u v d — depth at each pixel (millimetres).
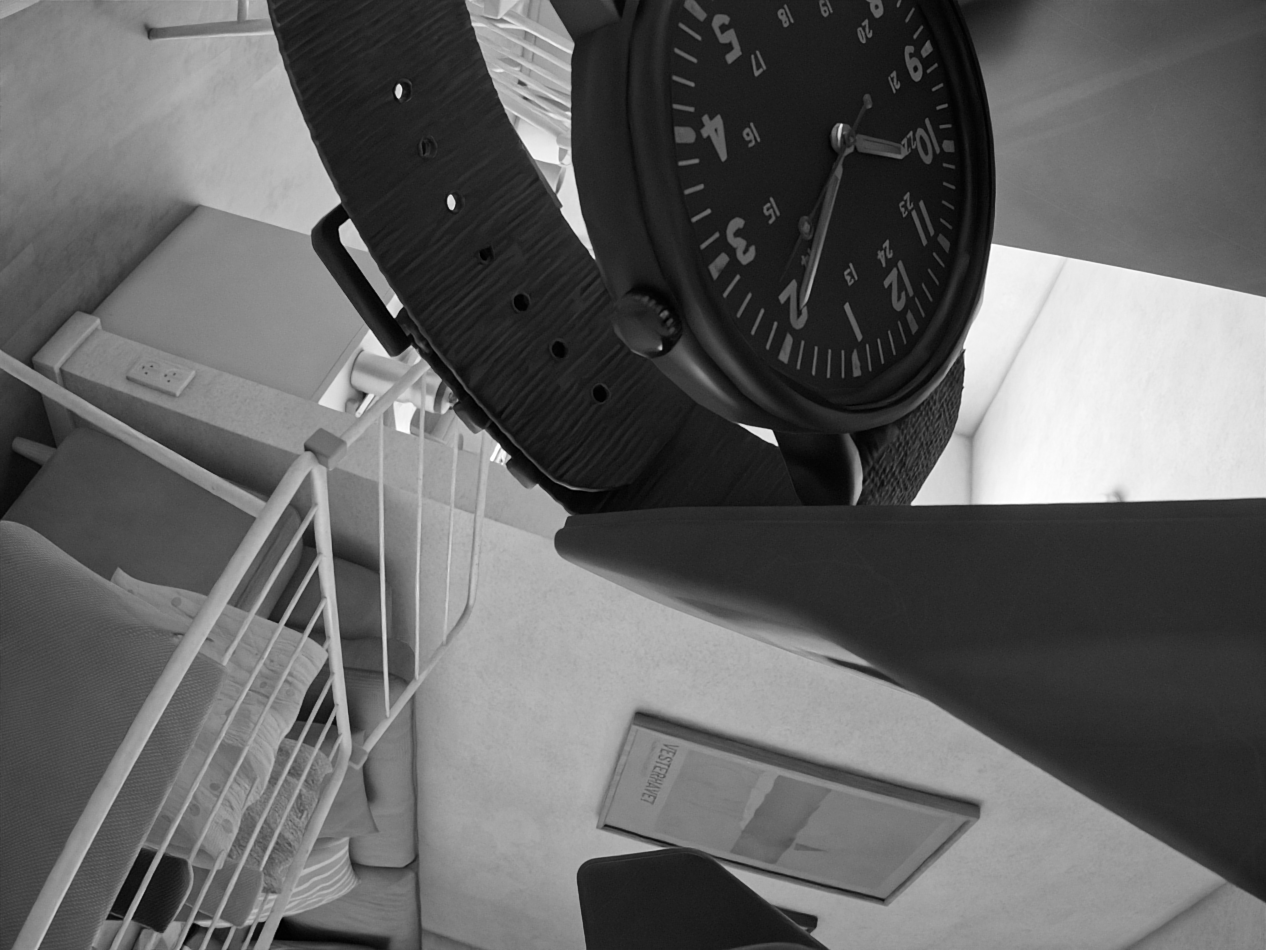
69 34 1437
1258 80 71
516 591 1750
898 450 77
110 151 1682
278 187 2442
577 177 55
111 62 1585
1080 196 90
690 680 1814
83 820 538
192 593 949
